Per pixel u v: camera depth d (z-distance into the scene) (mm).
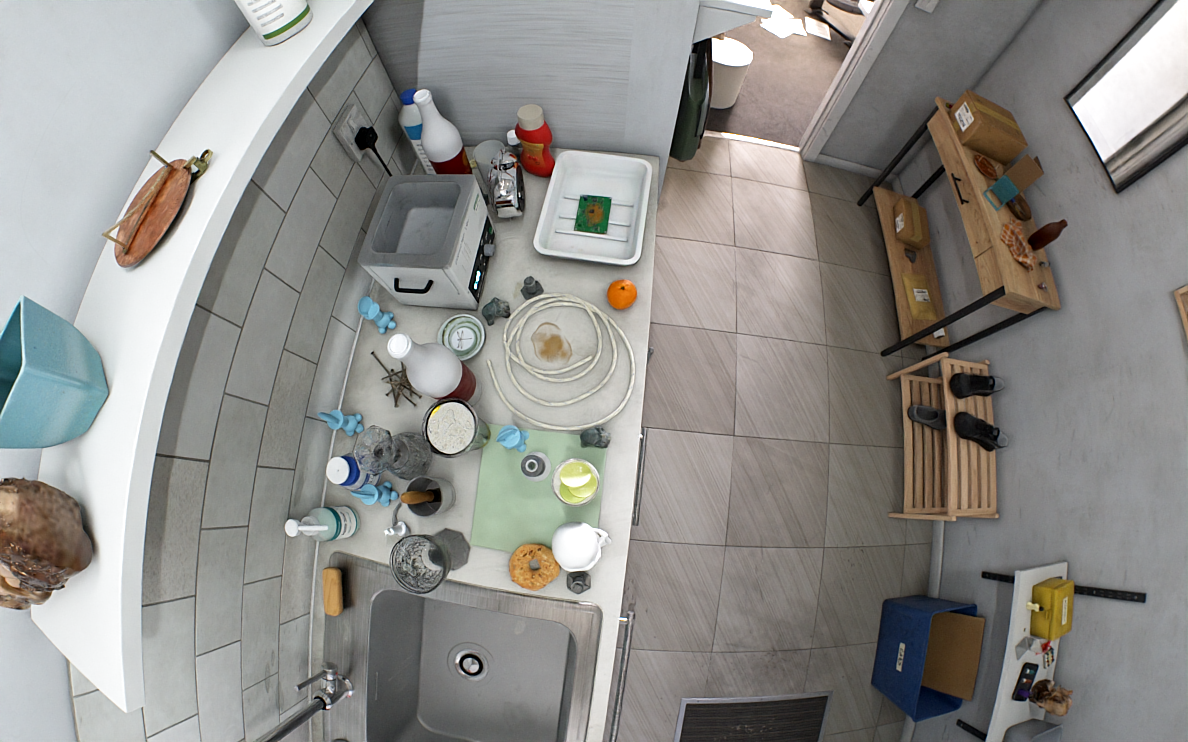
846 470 1574
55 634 147
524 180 895
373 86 668
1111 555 609
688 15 551
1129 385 647
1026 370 1091
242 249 458
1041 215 991
